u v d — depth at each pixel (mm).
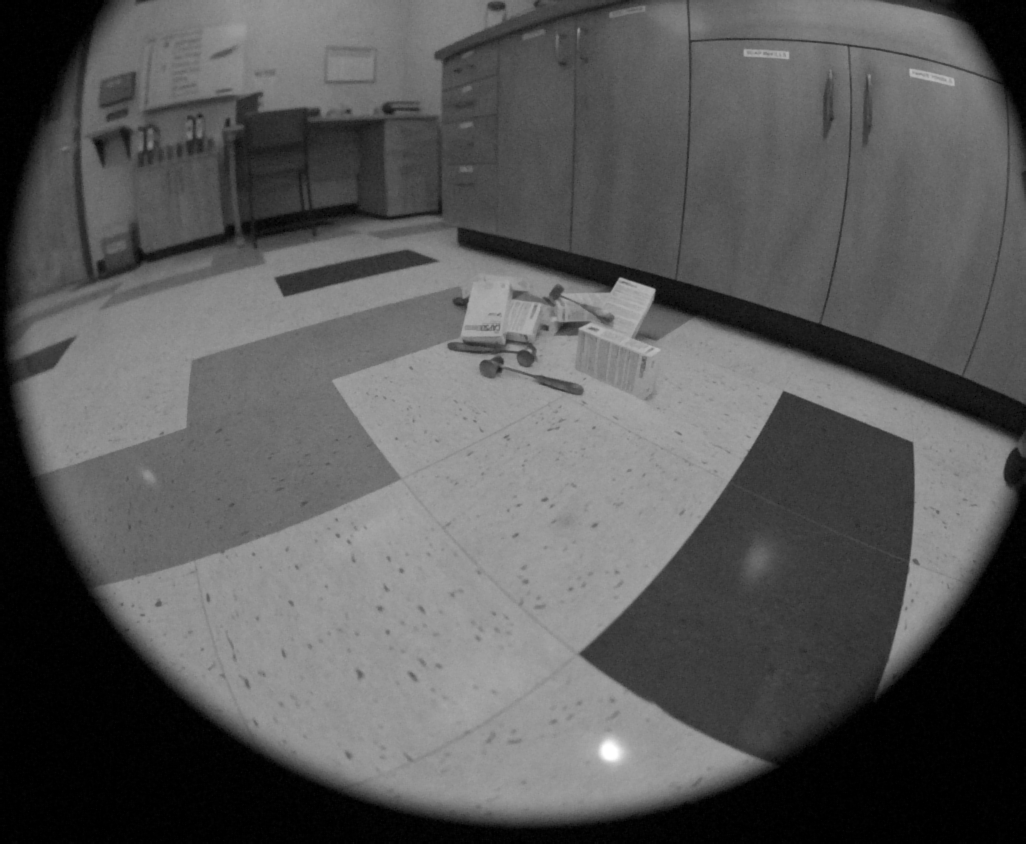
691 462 476
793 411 562
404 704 179
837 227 599
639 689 198
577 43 928
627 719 171
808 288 678
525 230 1298
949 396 478
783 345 803
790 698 146
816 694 137
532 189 1223
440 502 415
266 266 1431
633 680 208
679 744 137
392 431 534
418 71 2621
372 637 239
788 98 593
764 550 321
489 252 1589
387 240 1850
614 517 397
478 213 1472
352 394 616
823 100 537
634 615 274
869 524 306
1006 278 308
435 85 2492
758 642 217
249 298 1055
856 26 412
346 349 768
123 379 539
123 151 1432
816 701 130
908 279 499
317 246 1773
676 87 774
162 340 738
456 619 272
